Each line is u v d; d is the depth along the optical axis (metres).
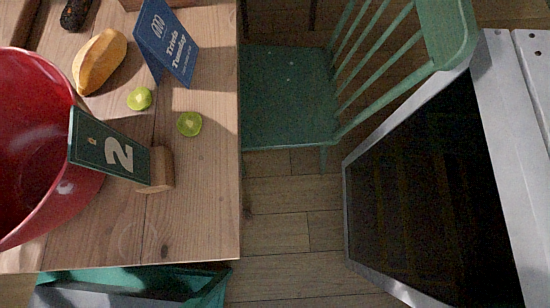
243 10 1.244
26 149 0.416
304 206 1.125
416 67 1.356
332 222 1.102
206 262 1.054
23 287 1.030
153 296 0.817
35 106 0.395
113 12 0.526
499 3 1.496
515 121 0.324
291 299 1.008
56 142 0.427
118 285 0.896
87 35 0.507
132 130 0.439
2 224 0.358
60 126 0.425
